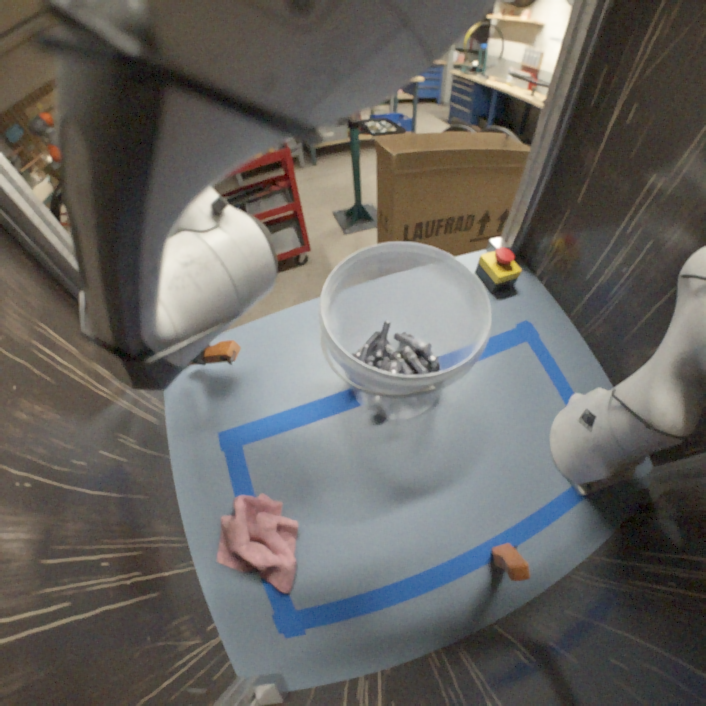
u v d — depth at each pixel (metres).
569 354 0.492
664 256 0.266
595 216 0.365
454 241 1.516
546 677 0.143
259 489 0.414
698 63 0.106
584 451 0.340
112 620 0.159
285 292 1.781
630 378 0.272
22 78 1.445
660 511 0.273
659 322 0.311
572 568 0.314
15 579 0.097
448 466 0.418
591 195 0.352
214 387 0.498
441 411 0.459
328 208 2.193
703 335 0.151
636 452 0.253
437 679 0.212
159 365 0.171
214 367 0.518
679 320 0.183
